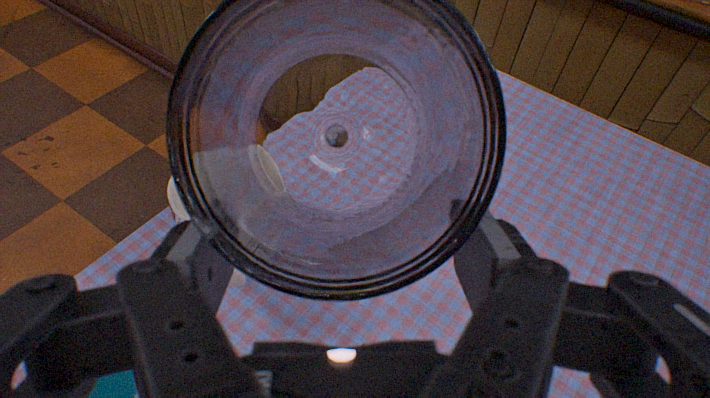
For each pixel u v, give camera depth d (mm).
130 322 84
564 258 542
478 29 1080
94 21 2039
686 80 902
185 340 78
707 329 90
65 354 102
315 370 81
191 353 75
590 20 938
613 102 1005
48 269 1402
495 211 575
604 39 943
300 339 462
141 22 1855
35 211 1518
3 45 1989
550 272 108
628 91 974
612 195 604
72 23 2113
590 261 542
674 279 536
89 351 103
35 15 2127
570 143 656
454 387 65
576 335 105
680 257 554
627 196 605
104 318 102
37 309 95
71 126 1747
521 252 127
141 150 1702
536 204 586
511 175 612
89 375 105
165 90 1900
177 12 1683
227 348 76
